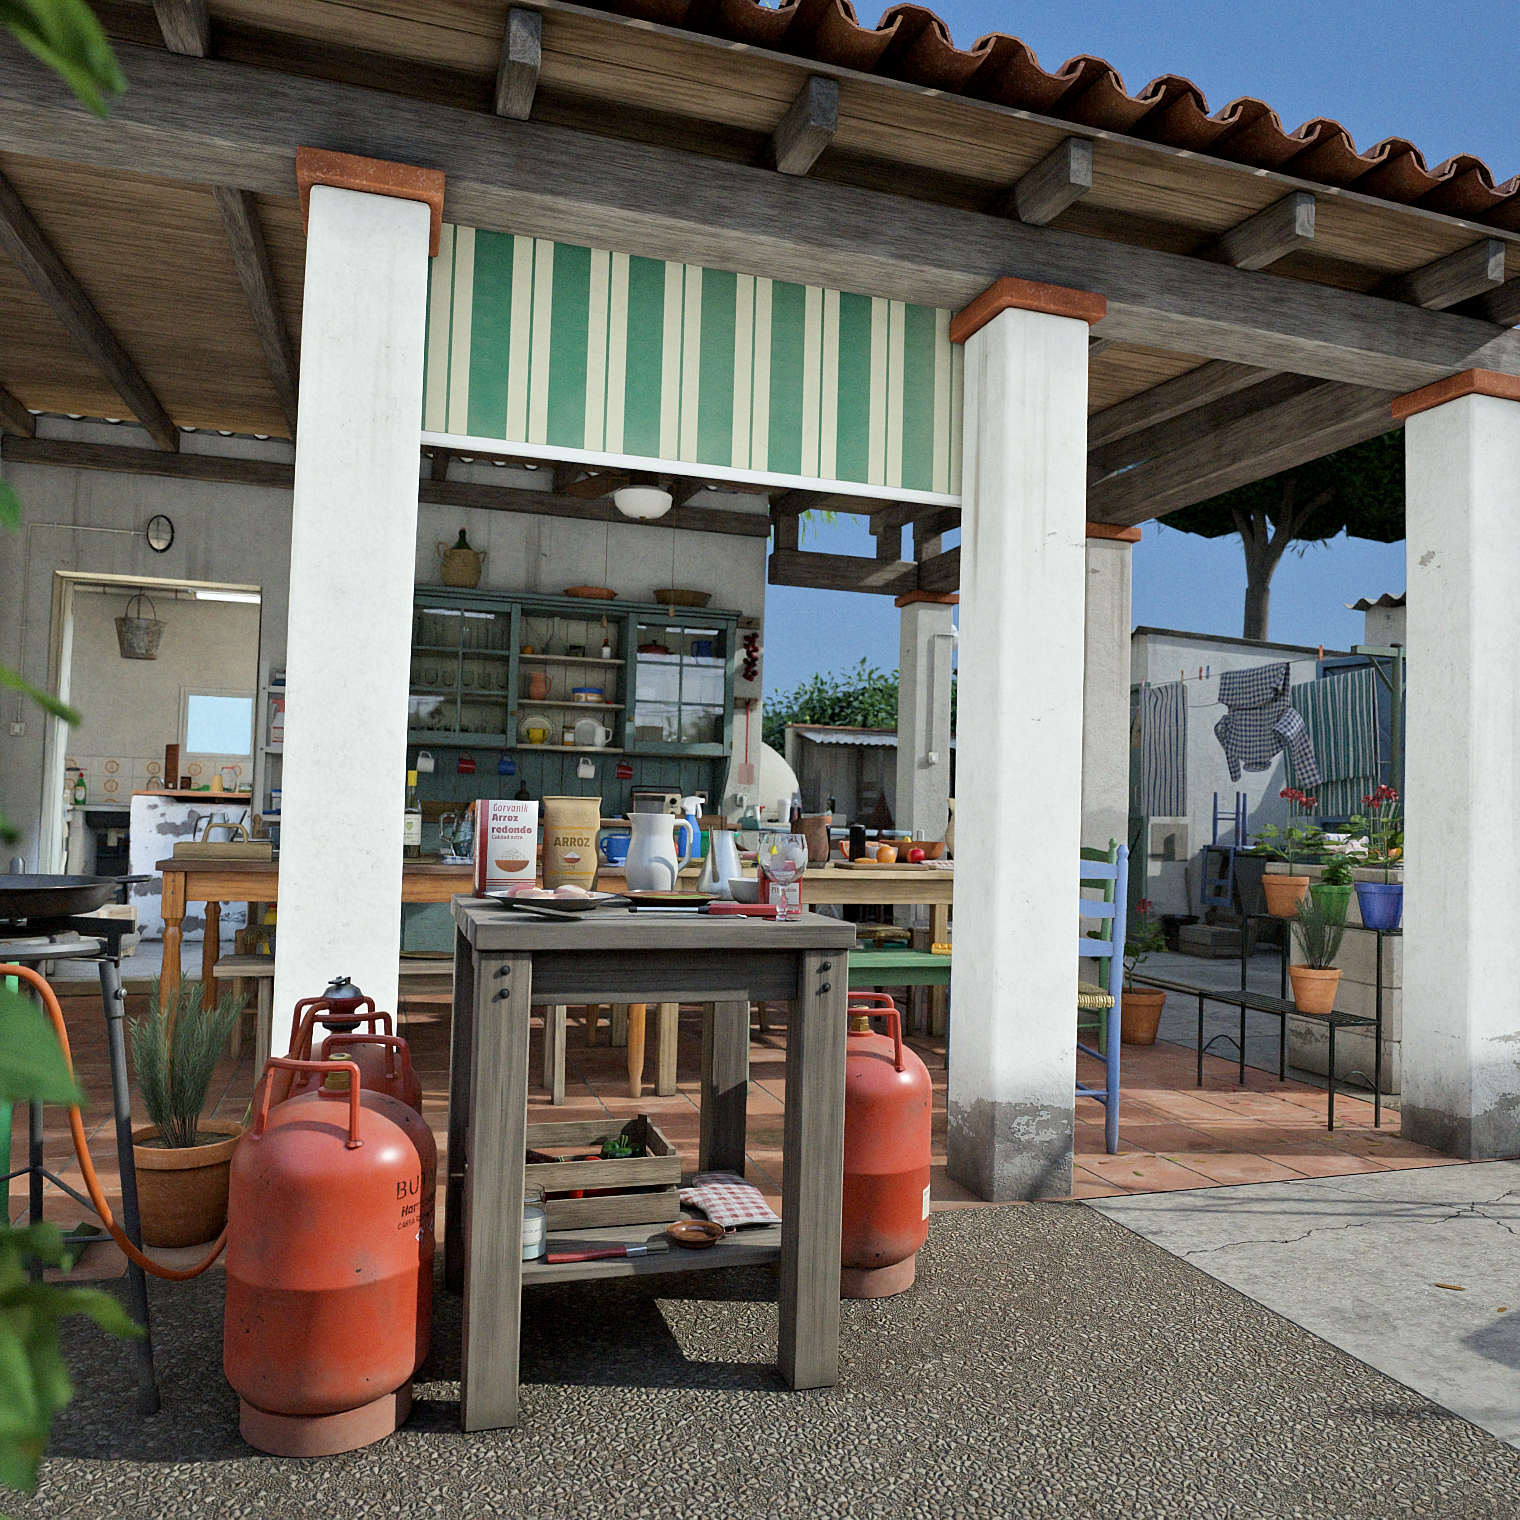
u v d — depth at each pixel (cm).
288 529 617.6
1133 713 890.6
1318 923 381.7
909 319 318.4
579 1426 176.8
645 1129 233.8
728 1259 195.2
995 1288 234.0
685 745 647.9
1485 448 343.1
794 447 306.9
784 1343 193.7
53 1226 49.4
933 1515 156.5
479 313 282.9
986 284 297.8
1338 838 449.7
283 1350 163.6
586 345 290.7
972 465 310.3
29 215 345.0
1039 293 294.8
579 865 230.8
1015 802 292.0
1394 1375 199.9
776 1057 452.2
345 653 244.3
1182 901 901.5
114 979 180.7
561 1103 370.3
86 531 588.0
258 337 450.6
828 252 283.7
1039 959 292.8
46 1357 43.4
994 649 295.1
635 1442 172.8
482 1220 175.1
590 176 265.3
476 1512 154.1
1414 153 303.3
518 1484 160.9
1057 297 296.4
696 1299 224.8
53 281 372.2
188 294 408.1
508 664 649.4
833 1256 192.1
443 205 265.6
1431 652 353.1
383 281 248.6
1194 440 468.1
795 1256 190.5
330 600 243.6
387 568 247.3
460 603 612.7
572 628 660.9
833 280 298.1
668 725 676.4
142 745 945.4
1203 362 431.5
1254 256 313.6
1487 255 319.8
